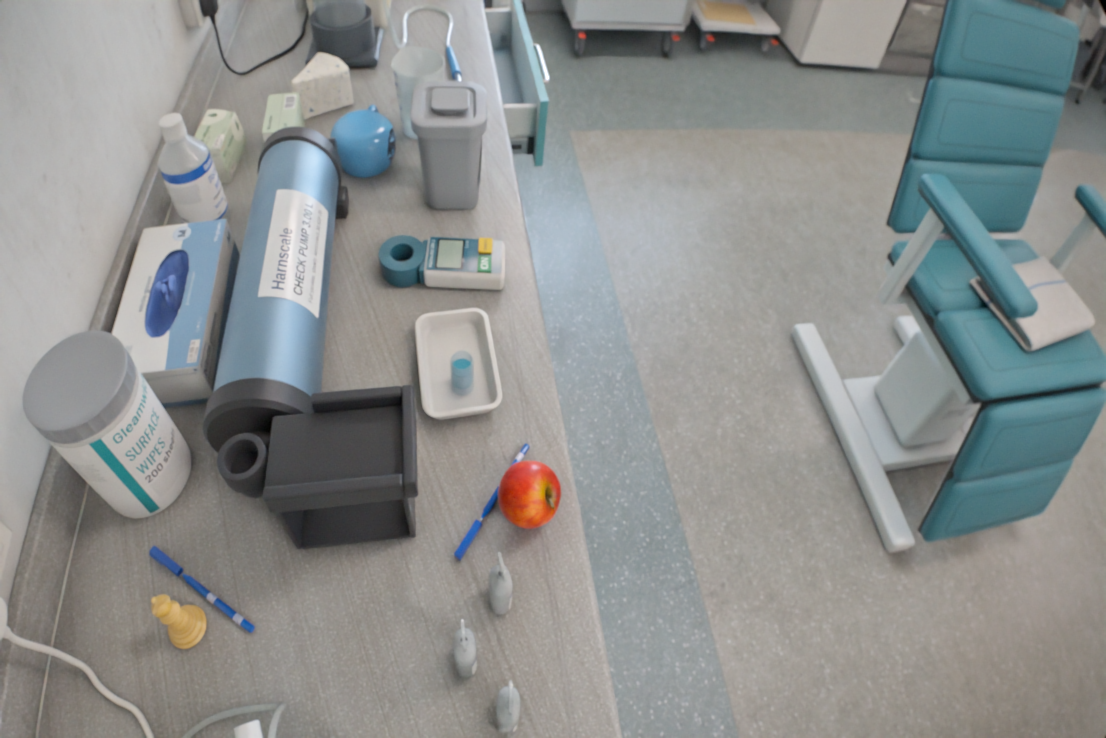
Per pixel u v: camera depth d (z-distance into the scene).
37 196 0.577
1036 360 1.284
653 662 1.419
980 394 1.261
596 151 2.578
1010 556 1.615
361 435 0.548
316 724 0.516
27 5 0.538
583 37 2.916
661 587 1.525
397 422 0.559
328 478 0.522
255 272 0.648
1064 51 1.275
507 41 1.523
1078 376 1.287
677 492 1.681
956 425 1.689
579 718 0.535
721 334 2.027
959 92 1.314
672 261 2.216
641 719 1.345
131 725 0.497
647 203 2.399
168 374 0.646
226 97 1.066
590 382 1.877
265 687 0.529
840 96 3.056
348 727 0.517
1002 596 1.544
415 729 0.521
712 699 1.376
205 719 0.508
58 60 0.609
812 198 2.505
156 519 0.610
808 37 3.063
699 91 2.939
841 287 2.204
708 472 1.723
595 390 1.861
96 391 0.500
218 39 1.042
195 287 0.711
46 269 0.593
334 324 0.776
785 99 2.973
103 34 0.710
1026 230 2.546
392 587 0.591
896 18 3.004
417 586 0.594
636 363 1.933
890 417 1.783
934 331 1.393
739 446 1.779
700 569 1.558
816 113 2.923
